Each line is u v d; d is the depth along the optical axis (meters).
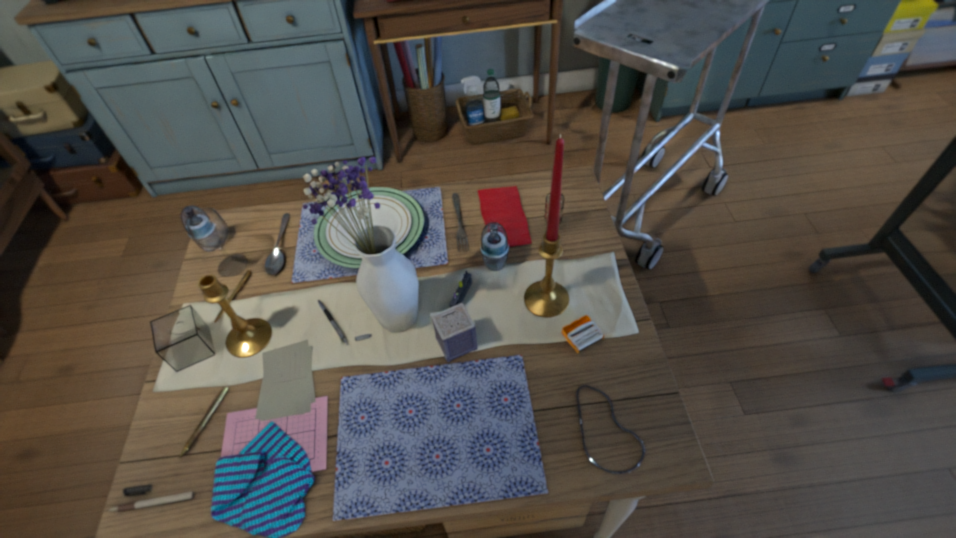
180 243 2.264
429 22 1.991
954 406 1.599
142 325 1.999
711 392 1.679
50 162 2.320
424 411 0.912
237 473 0.849
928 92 2.583
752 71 2.386
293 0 1.852
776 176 2.281
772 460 1.535
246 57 1.975
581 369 0.948
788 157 2.353
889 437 1.554
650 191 1.885
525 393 0.921
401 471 0.850
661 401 0.900
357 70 2.085
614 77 1.448
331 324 1.037
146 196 2.476
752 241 2.061
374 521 0.808
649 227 2.143
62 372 1.889
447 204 1.242
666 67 1.251
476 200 1.244
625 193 1.683
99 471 1.648
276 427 0.909
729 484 1.501
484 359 0.969
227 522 0.818
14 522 1.566
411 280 0.924
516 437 0.873
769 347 1.766
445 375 0.954
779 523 1.430
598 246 1.129
